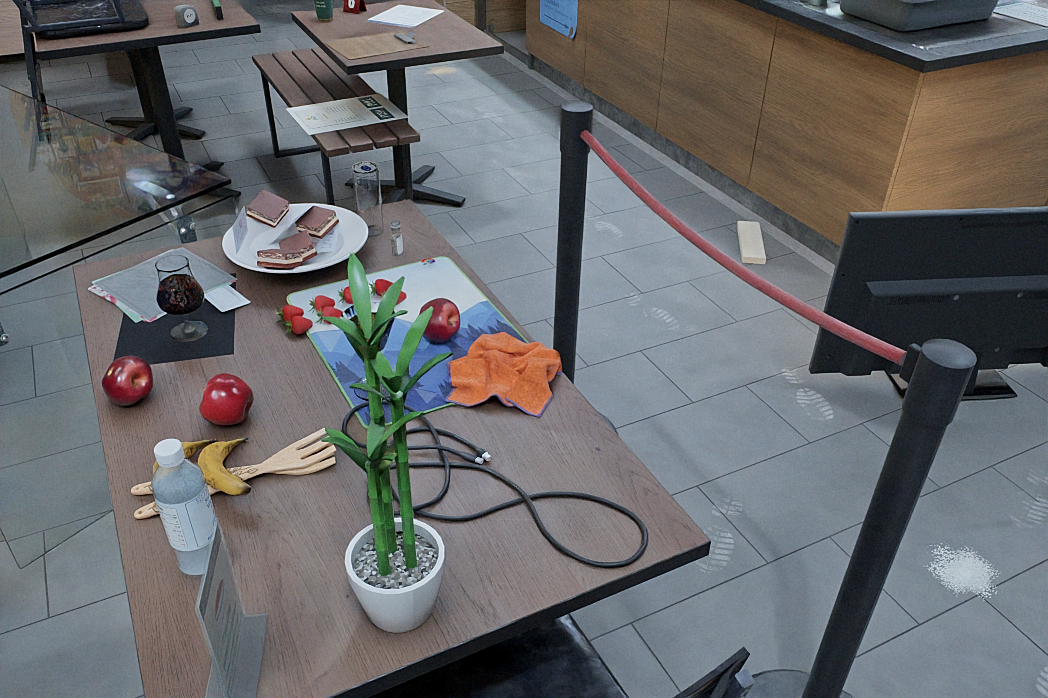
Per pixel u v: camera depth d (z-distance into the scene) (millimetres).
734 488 2407
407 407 1463
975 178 3231
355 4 3572
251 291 1768
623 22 4221
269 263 1738
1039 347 2717
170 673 1061
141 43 3124
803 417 2659
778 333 3025
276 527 1255
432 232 1984
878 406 2708
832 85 3140
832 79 3133
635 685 1909
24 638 1979
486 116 4635
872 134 3034
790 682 1887
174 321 1675
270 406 1474
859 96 3043
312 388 1516
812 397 2739
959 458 2521
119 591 2090
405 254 1900
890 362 2714
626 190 3930
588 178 4027
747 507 2349
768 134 3507
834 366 2717
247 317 1691
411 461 1371
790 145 3410
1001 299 2591
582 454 1391
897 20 2961
